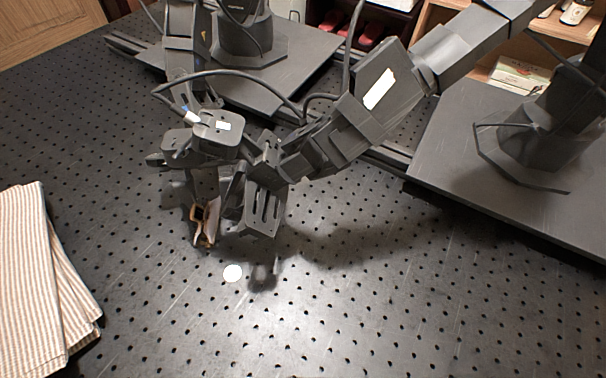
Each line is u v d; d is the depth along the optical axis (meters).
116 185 0.511
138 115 0.619
